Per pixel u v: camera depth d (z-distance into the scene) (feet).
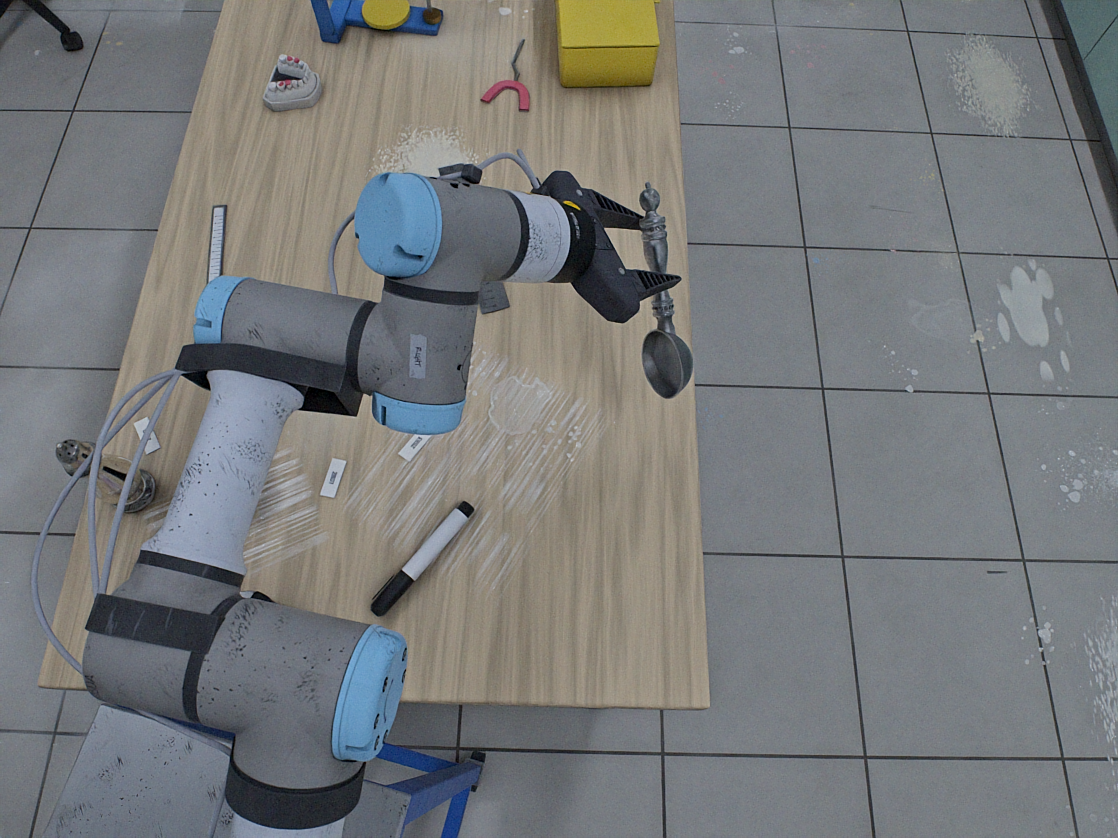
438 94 3.174
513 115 3.135
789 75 7.138
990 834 4.693
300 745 1.347
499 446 2.571
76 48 7.113
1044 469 5.638
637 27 3.037
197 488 1.506
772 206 6.541
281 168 3.014
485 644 2.322
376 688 1.351
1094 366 5.986
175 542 1.457
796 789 4.786
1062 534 5.450
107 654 1.362
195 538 1.472
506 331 2.742
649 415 2.622
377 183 1.487
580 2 3.088
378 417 1.655
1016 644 5.147
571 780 4.792
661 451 2.572
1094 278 6.309
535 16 3.360
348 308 1.624
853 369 5.943
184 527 1.479
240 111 3.127
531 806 4.731
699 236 6.408
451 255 1.533
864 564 5.349
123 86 6.987
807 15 7.457
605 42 3.002
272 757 1.346
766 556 5.363
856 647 5.129
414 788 2.359
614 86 3.198
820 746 4.886
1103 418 5.811
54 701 4.921
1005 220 6.525
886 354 5.999
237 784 1.370
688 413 2.627
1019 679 5.058
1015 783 4.808
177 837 2.089
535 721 4.925
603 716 4.942
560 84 3.205
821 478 5.593
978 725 4.943
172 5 7.406
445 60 3.250
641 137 3.098
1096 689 5.036
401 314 1.567
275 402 1.606
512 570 2.410
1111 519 5.498
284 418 1.647
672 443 2.584
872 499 5.535
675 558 2.432
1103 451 5.705
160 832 2.093
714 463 5.627
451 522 2.408
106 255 6.263
